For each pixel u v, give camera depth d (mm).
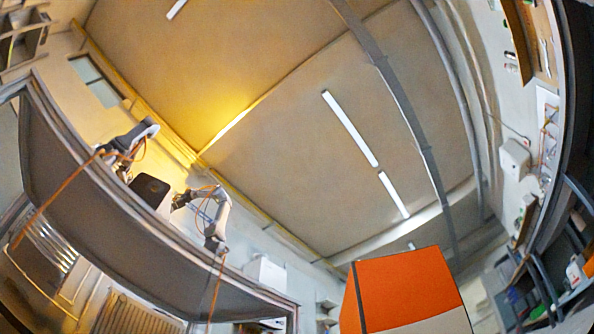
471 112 2070
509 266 1750
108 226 639
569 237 525
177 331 1052
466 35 1298
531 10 416
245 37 1946
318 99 2262
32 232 605
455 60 1767
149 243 656
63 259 777
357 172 2726
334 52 1765
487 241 3804
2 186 510
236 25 1881
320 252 3659
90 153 466
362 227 3283
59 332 422
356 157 2612
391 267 1096
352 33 1662
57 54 1270
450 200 2745
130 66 2064
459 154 2515
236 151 2632
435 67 1956
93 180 453
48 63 1144
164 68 2101
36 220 669
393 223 3238
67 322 527
